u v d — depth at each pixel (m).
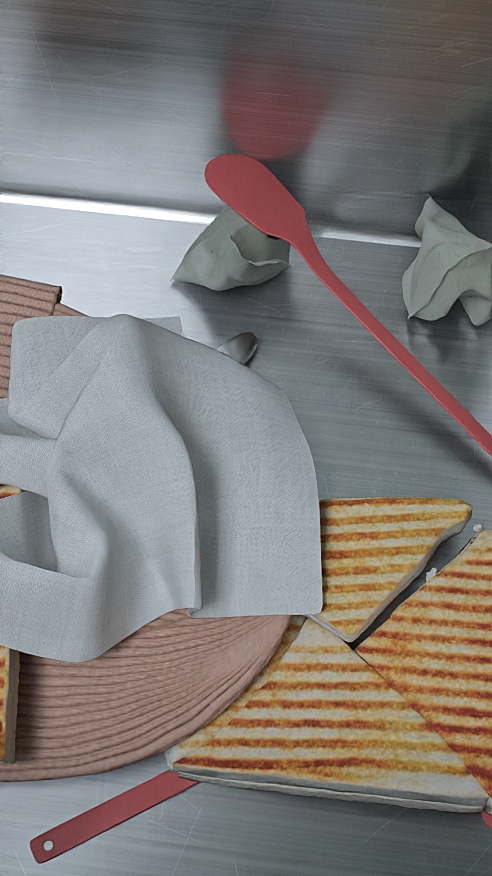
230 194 0.558
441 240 0.555
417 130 0.557
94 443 0.472
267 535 0.499
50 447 0.474
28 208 0.624
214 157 0.588
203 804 0.494
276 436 0.520
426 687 0.488
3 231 0.617
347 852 0.486
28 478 0.470
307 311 0.597
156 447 0.472
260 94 0.551
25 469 0.469
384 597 0.499
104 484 0.479
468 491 0.555
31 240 0.615
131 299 0.600
